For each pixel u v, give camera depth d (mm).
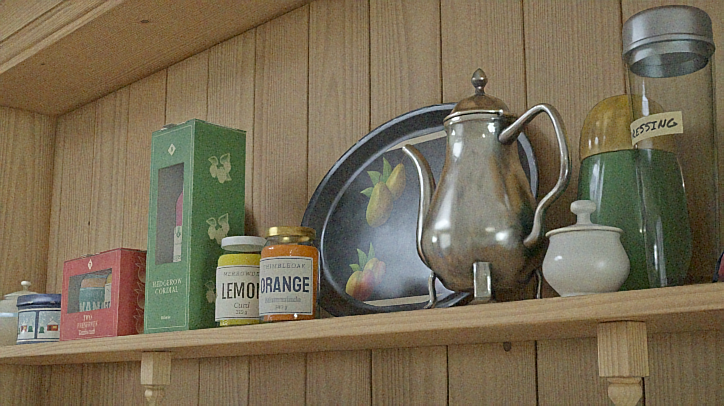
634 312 779
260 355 1481
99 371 1839
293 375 1418
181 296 1313
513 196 971
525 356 1119
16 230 2031
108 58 1762
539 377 1100
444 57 1280
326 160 1429
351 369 1329
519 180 989
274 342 1137
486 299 938
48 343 1537
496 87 1207
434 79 1287
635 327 818
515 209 963
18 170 2054
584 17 1122
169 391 1653
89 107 2020
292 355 1425
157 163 1400
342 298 1286
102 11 1530
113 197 1890
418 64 1314
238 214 1385
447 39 1280
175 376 1646
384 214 1285
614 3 1093
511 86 1189
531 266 975
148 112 1834
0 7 1705
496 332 966
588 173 959
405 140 1307
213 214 1352
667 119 813
